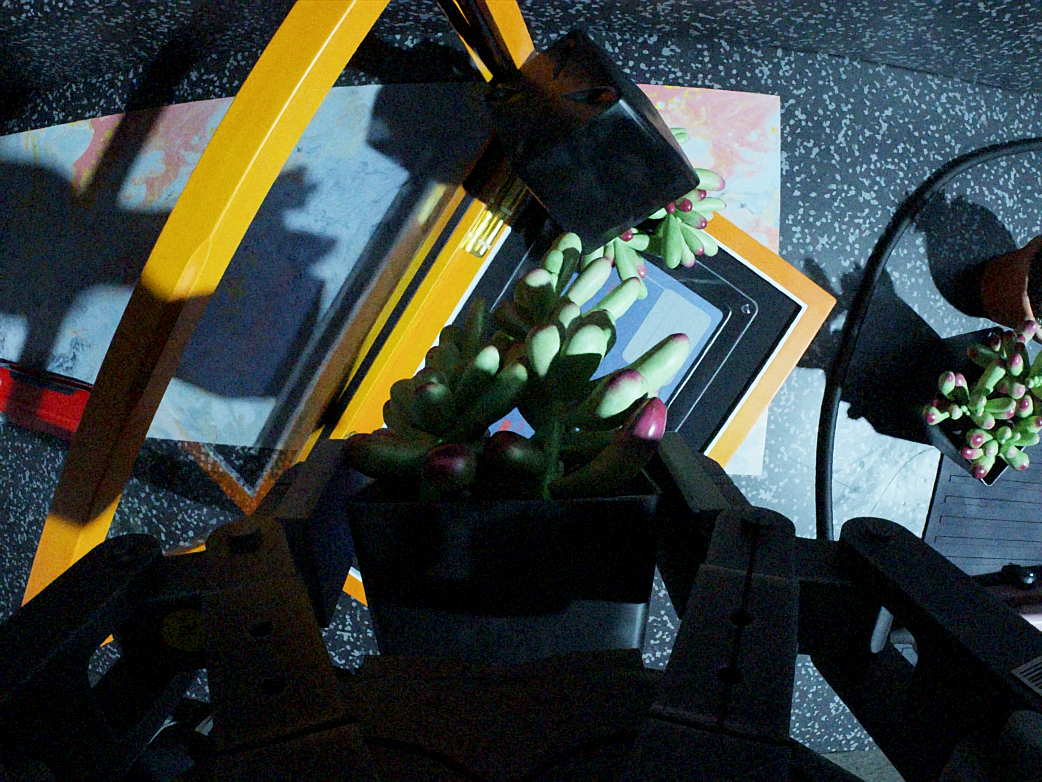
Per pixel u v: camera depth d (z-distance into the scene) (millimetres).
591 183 215
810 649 84
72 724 59
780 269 278
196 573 84
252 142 131
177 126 320
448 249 281
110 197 329
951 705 58
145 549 81
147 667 80
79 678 62
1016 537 304
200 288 142
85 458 147
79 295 340
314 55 126
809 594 81
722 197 298
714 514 95
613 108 188
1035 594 291
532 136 204
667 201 231
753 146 293
